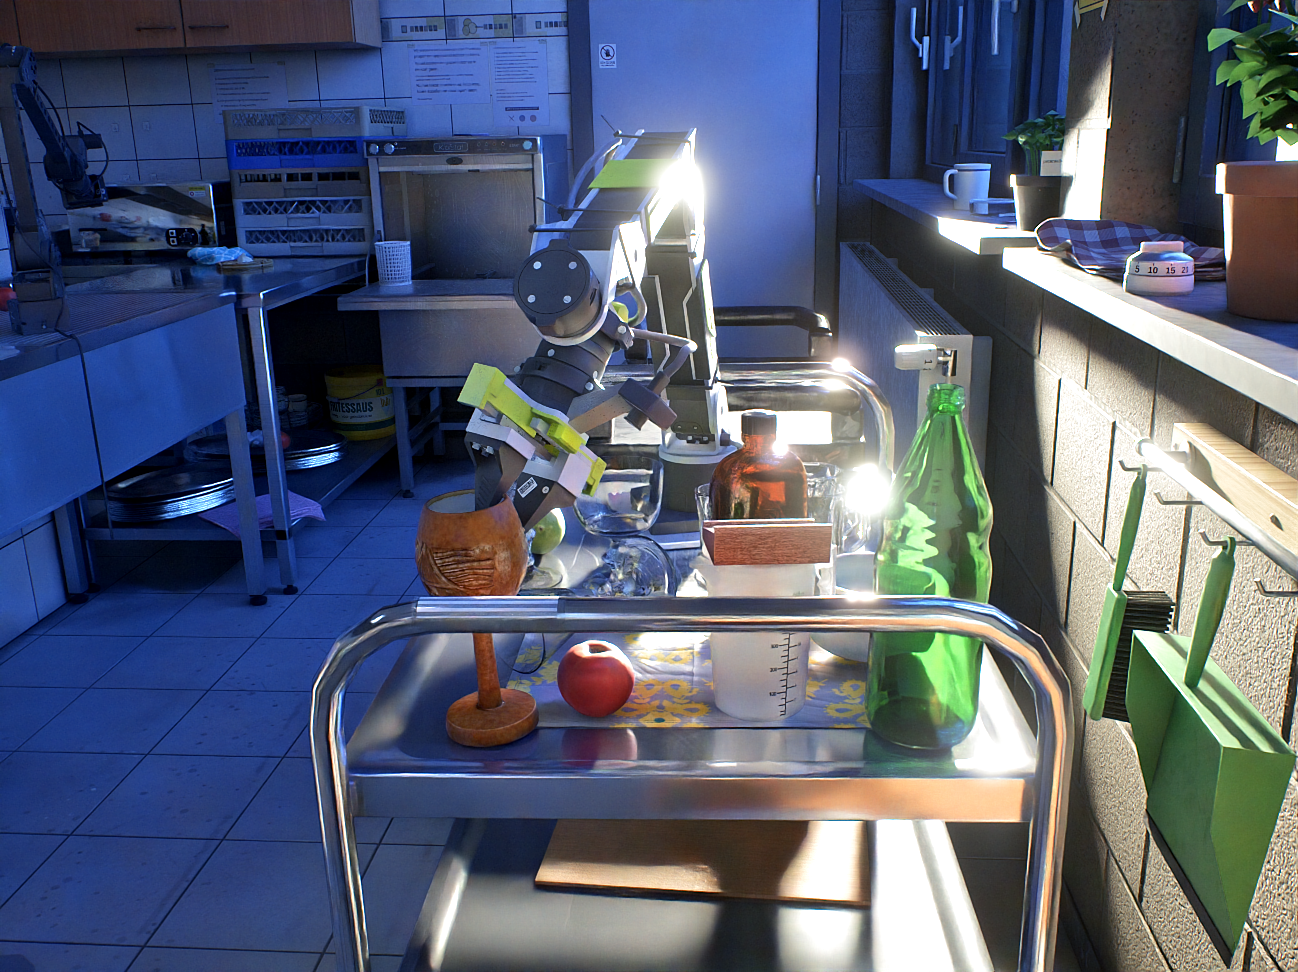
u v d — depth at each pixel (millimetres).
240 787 2360
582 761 869
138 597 3366
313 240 3999
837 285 4445
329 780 832
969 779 837
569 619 787
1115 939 1644
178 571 3564
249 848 2155
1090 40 1764
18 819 2263
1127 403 1597
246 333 4610
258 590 3271
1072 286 1396
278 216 3983
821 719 937
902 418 2536
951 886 1139
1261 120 1062
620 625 786
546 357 927
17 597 3111
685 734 921
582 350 924
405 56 4310
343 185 3936
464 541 854
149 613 3249
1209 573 1026
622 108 4299
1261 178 1033
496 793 858
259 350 3154
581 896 1151
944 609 774
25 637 3108
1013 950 1840
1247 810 962
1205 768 1097
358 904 870
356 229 4164
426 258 4442
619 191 1048
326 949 1883
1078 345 1830
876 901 1133
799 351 4511
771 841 1225
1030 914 842
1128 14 1635
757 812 852
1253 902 1194
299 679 2830
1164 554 1454
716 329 4510
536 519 942
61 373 2304
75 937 1921
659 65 4246
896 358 2233
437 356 3994
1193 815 1109
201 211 4041
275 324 4644
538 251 887
